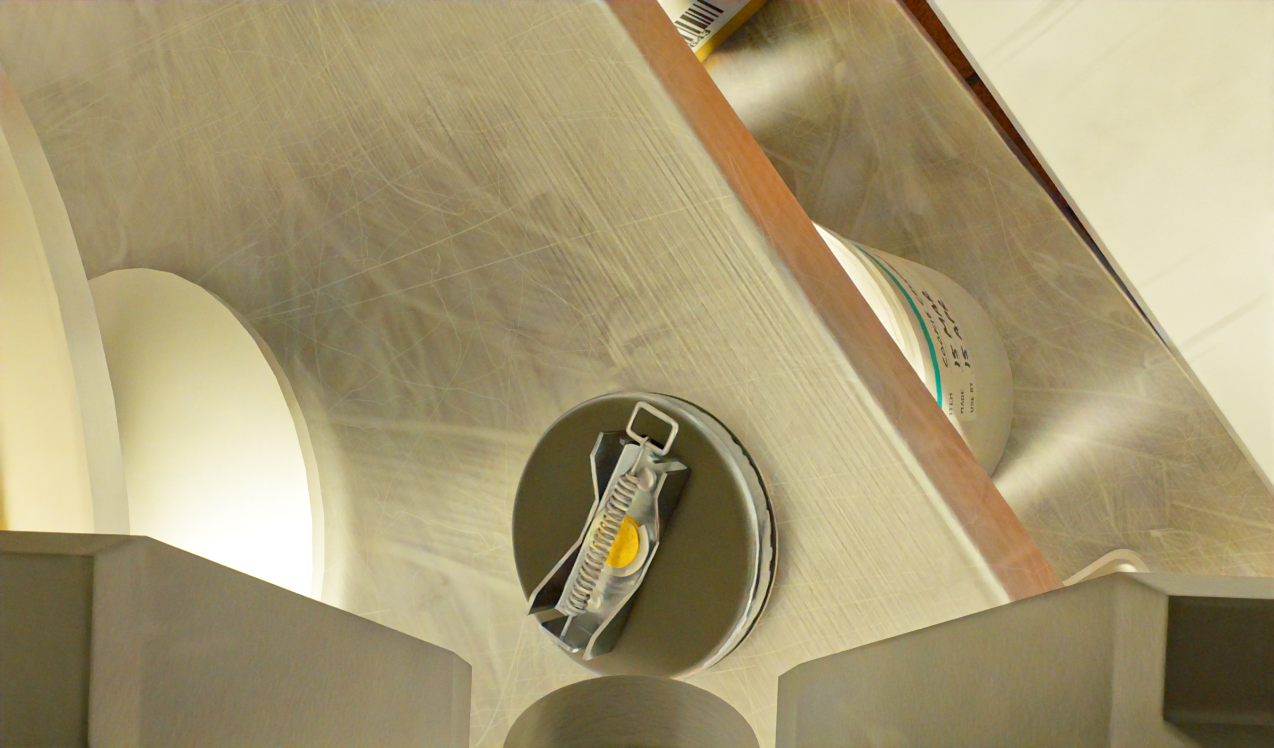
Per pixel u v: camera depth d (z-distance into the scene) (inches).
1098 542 33.41
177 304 13.28
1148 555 32.72
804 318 9.74
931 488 9.22
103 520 7.31
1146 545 32.75
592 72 10.83
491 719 11.39
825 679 4.33
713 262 10.16
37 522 7.50
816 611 9.64
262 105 13.14
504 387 11.34
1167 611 2.26
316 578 12.45
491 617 11.40
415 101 11.96
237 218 13.34
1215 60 8.89
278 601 3.08
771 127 38.82
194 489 12.41
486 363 11.45
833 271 10.76
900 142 36.53
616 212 10.68
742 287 10.01
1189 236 8.98
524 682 11.18
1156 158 9.10
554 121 11.05
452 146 11.70
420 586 11.87
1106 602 2.53
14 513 7.63
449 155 11.72
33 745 2.22
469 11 11.60
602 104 10.77
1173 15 9.05
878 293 26.35
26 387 7.57
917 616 9.20
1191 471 32.17
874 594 9.38
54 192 7.84
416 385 11.92
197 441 12.52
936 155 35.93
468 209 11.59
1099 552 33.39
